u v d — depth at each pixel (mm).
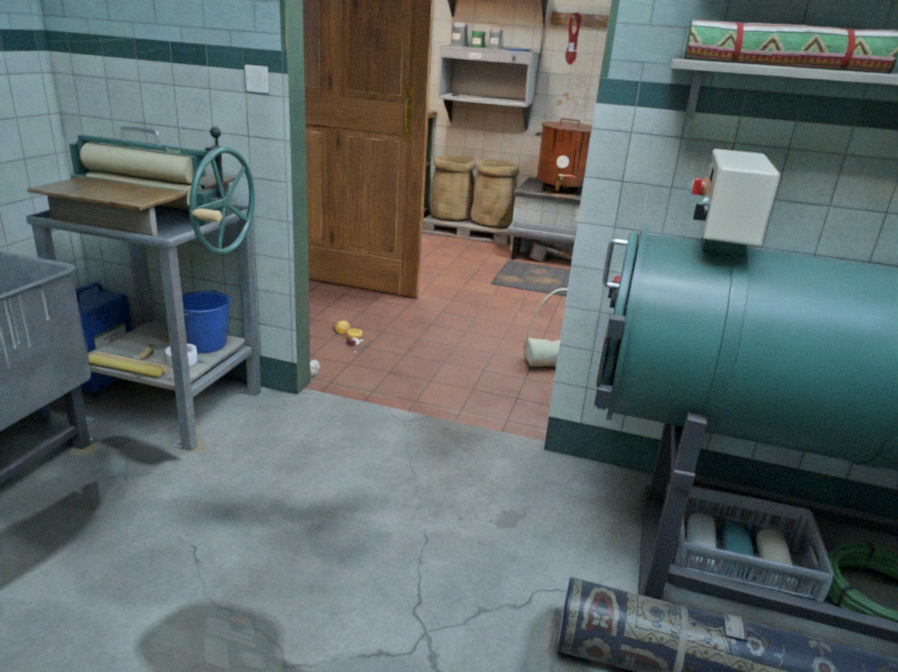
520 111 5107
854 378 1532
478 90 5126
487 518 2234
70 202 2215
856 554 2105
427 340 3466
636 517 2287
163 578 1913
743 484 2431
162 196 2191
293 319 2742
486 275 4440
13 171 2551
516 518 2243
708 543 2054
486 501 2314
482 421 2784
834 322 1550
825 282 1603
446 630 1810
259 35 2329
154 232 2172
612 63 2034
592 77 4868
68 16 2520
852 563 2119
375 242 3920
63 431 2359
